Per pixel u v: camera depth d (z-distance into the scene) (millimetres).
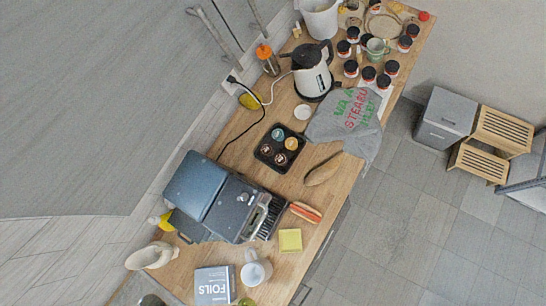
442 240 1702
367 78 1068
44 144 267
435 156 1921
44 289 631
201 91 466
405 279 1621
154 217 741
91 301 776
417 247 1694
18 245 538
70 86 265
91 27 259
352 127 1035
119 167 363
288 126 1067
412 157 1925
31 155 262
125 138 354
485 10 1082
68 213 321
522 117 1564
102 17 264
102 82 293
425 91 1906
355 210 1803
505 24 1086
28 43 226
